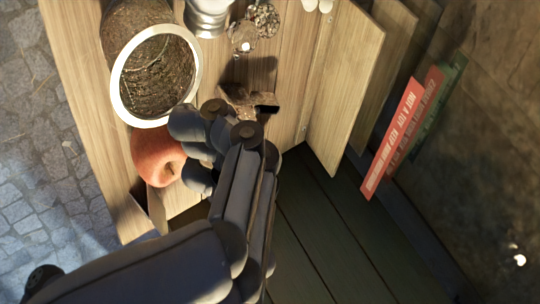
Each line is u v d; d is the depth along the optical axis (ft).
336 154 1.671
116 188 1.210
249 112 1.204
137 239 6.136
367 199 1.634
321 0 0.960
